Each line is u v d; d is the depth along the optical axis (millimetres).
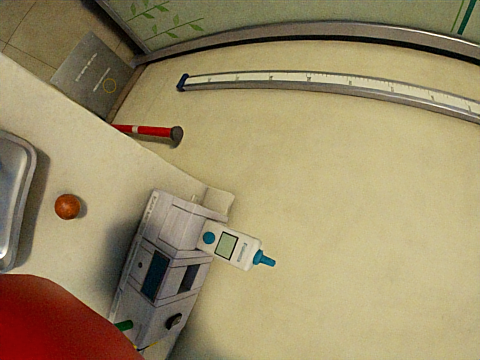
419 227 208
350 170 302
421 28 230
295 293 273
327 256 273
